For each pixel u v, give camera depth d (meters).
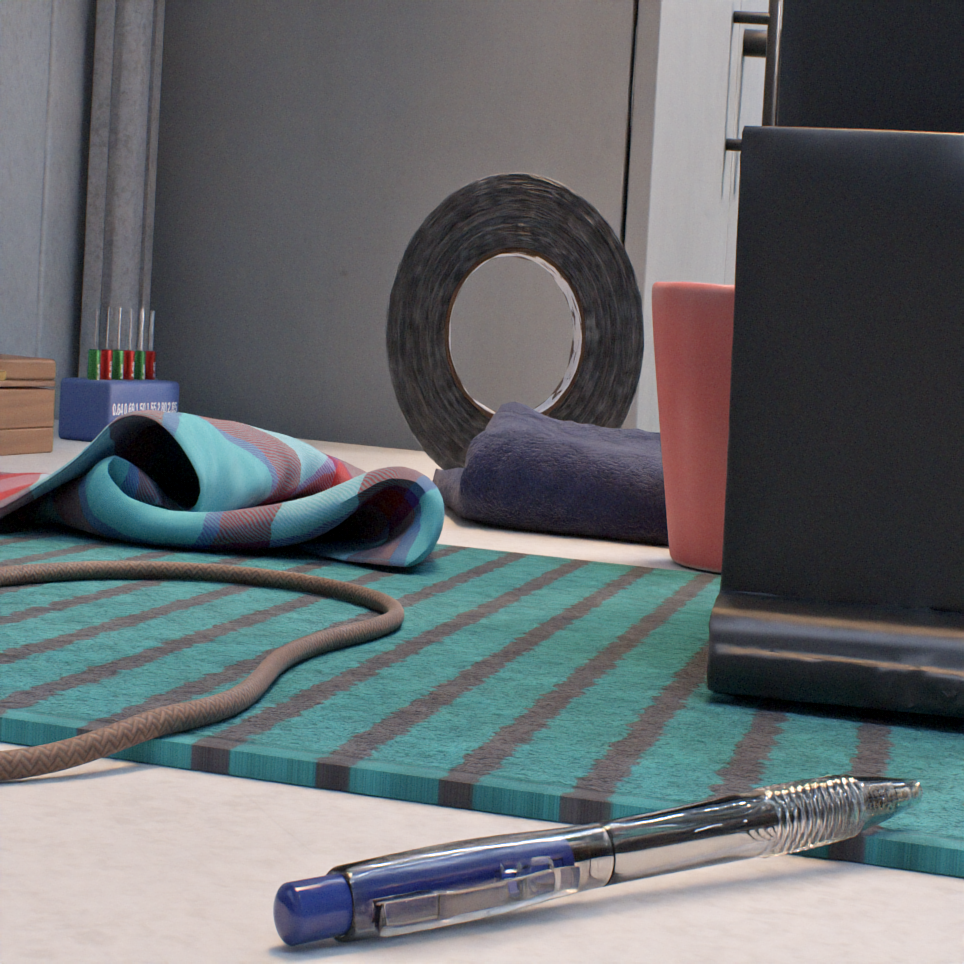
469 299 1.536
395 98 1.546
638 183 1.504
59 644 0.501
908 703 0.486
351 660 0.517
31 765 0.377
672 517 0.857
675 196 1.618
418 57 1.540
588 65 1.508
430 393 1.154
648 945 0.310
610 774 0.407
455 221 1.150
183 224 1.591
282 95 1.568
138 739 0.396
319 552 0.732
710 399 0.827
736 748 0.445
